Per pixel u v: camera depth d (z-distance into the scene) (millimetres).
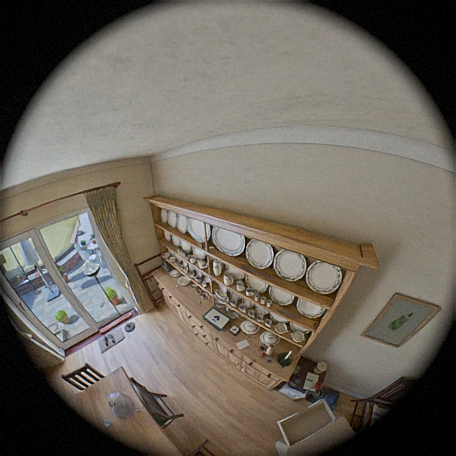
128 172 1920
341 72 179
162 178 2049
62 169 978
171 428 824
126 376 982
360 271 786
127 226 2137
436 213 365
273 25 102
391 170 505
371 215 661
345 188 724
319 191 838
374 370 763
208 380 1558
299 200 947
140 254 2439
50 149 390
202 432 836
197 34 124
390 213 576
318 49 134
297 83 279
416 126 229
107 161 1500
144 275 2463
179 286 2243
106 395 695
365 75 154
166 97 357
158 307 2803
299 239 792
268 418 1005
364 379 851
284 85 303
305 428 657
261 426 912
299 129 730
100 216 1653
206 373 1662
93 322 1908
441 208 336
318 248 689
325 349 1146
